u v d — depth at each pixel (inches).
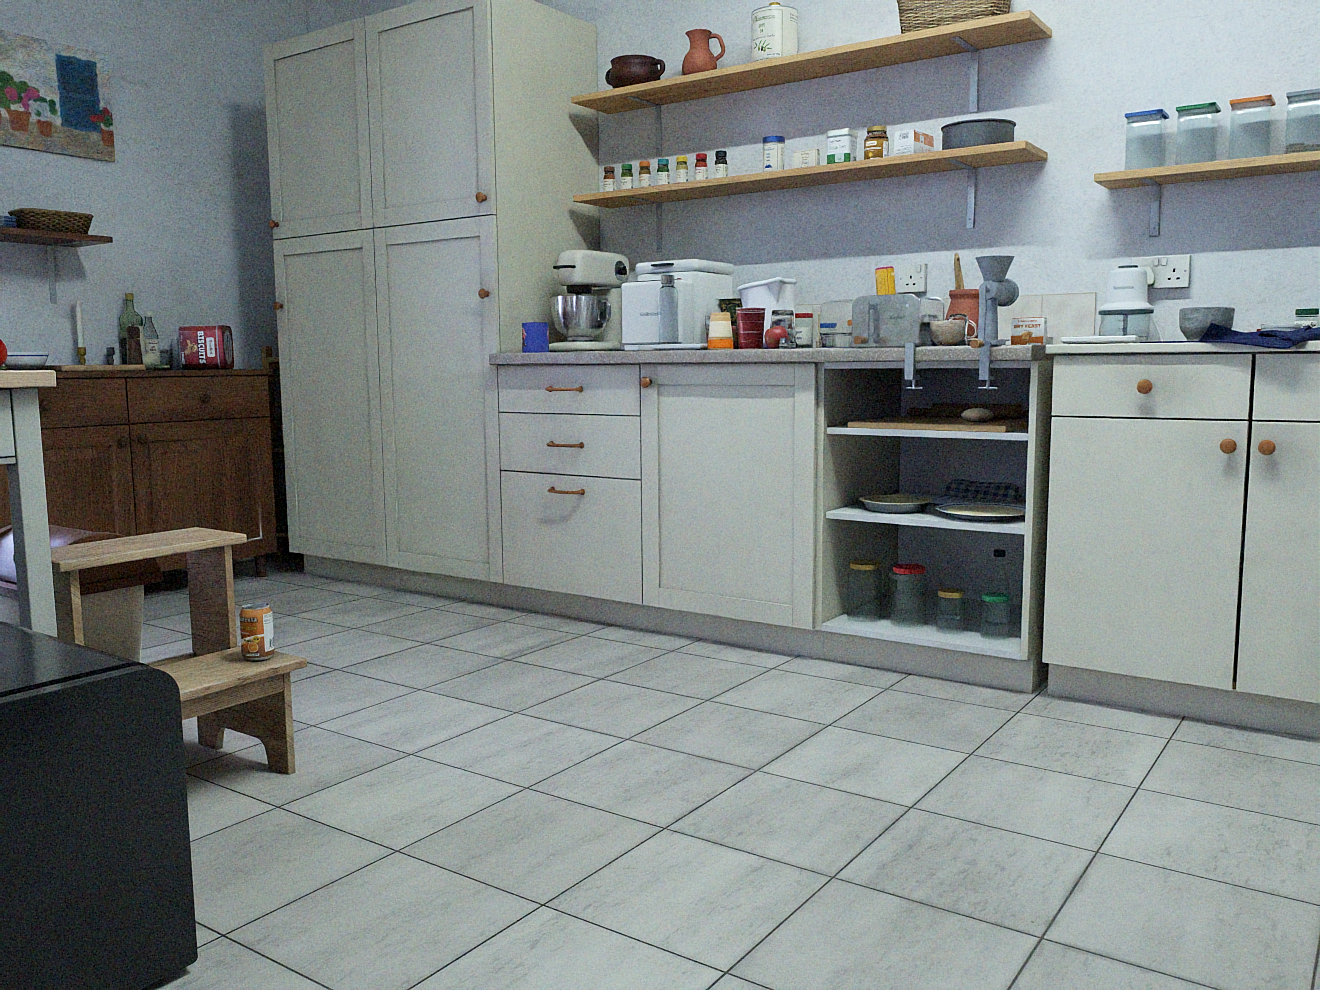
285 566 183.51
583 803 83.80
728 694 110.94
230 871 73.02
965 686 113.00
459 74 142.70
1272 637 95.45
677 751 94.82
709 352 122.96
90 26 161.55
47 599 78.01
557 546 141.42
